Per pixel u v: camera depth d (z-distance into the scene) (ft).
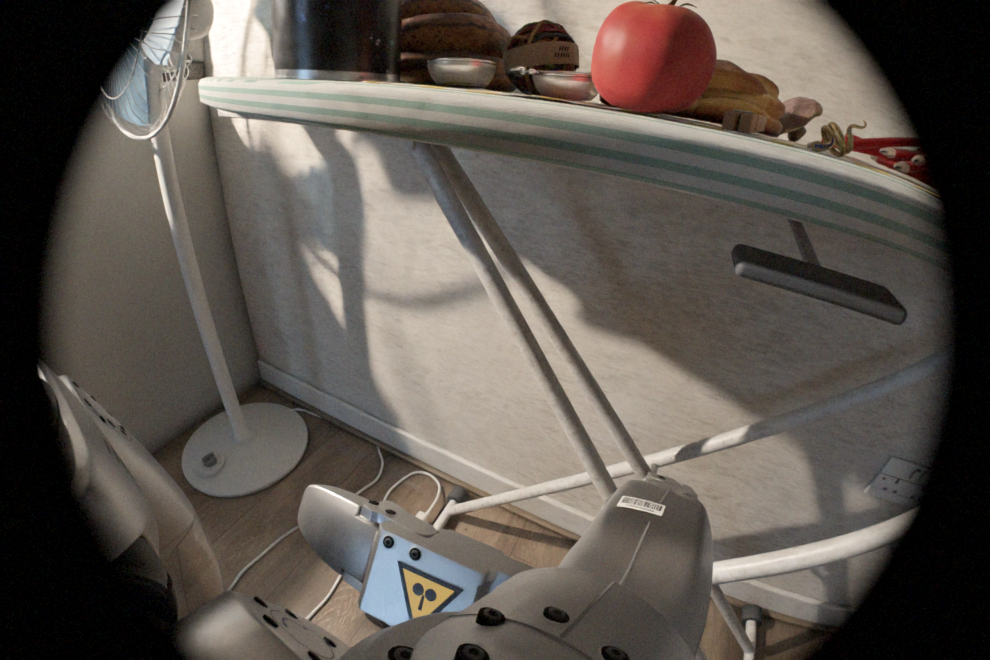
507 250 1.482
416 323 2.781
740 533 2.383
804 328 1.734
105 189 2.255
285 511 2.891
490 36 1.168
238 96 0.934
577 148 0.613
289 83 0.814
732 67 0.860
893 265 1.456
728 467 2.220
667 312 1.992
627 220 1.882
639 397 2.276
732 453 2.171
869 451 1.811
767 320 1.795
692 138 0.542
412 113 0.704
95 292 2.387
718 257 1.777
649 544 0.330
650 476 0.655
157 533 0.550
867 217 0.480
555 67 0.966
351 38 0.840
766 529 2.286
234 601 0.474
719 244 1.751
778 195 0.521
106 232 2.351
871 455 1.813
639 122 0.568
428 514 2.944
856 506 1.958
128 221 2.475
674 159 0.562
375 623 2.297
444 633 0.176
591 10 1.551
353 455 3.430
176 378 3.168
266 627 0.447
